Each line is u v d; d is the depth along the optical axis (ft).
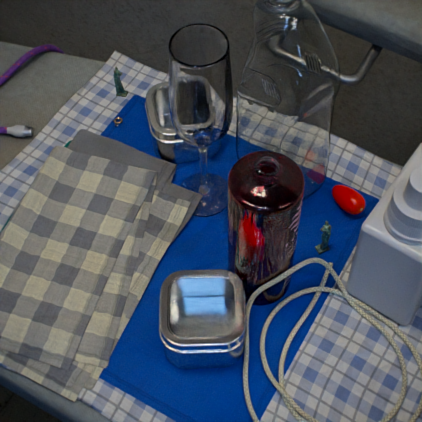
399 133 3.779
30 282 2.488
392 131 3.794
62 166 2.722
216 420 2.263
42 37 4.771
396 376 2.333
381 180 2.747
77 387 2.319
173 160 2.776
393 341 2.381
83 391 2.322
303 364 2.360
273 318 2.447
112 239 2.575
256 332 2.420
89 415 2.291
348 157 2.808
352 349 2.385
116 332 2.410
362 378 2.331
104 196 2.675
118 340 2.414
